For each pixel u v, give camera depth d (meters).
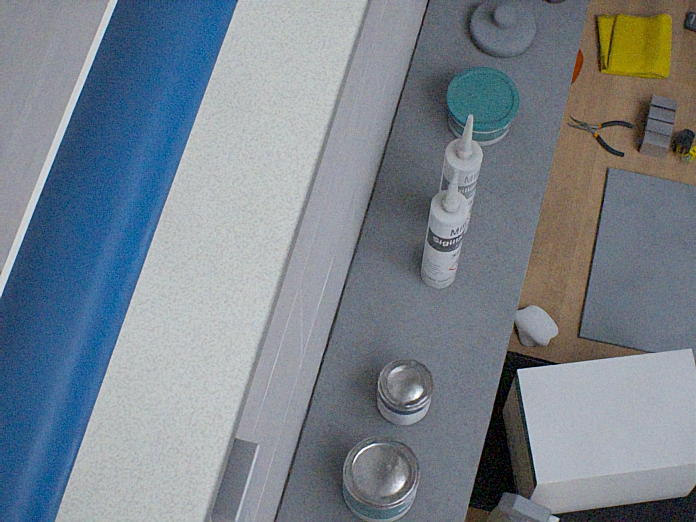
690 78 3.063
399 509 2.004
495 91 2.257
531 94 2.327
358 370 2.143
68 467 0.337
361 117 1.873
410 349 2.156
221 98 1.422
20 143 0.618
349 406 2.121
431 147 2.288
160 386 1.307
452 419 2.115
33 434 0.329
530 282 2.876
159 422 1.294
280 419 1.829
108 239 0.348
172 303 1.338
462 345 2.160
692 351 2.811
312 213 1.632
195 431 1.291
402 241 2.224
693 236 2.907
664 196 2.942
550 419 2.532
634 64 3.050
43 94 0.631
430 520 2.056
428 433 2.106
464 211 2.005
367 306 2.182
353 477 1.993
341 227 1.969
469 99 2.250
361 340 2.161
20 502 0.324
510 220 2.240
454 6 2.390
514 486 2.712
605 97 3.041
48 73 0.631
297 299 1.692
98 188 0.352
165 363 1.315
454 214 2.001
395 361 2.072
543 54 2.357
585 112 3.027
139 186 0.356
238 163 1.395
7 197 0.619
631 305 2.848
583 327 2.829
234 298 1.341
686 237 2.906
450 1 2.394
